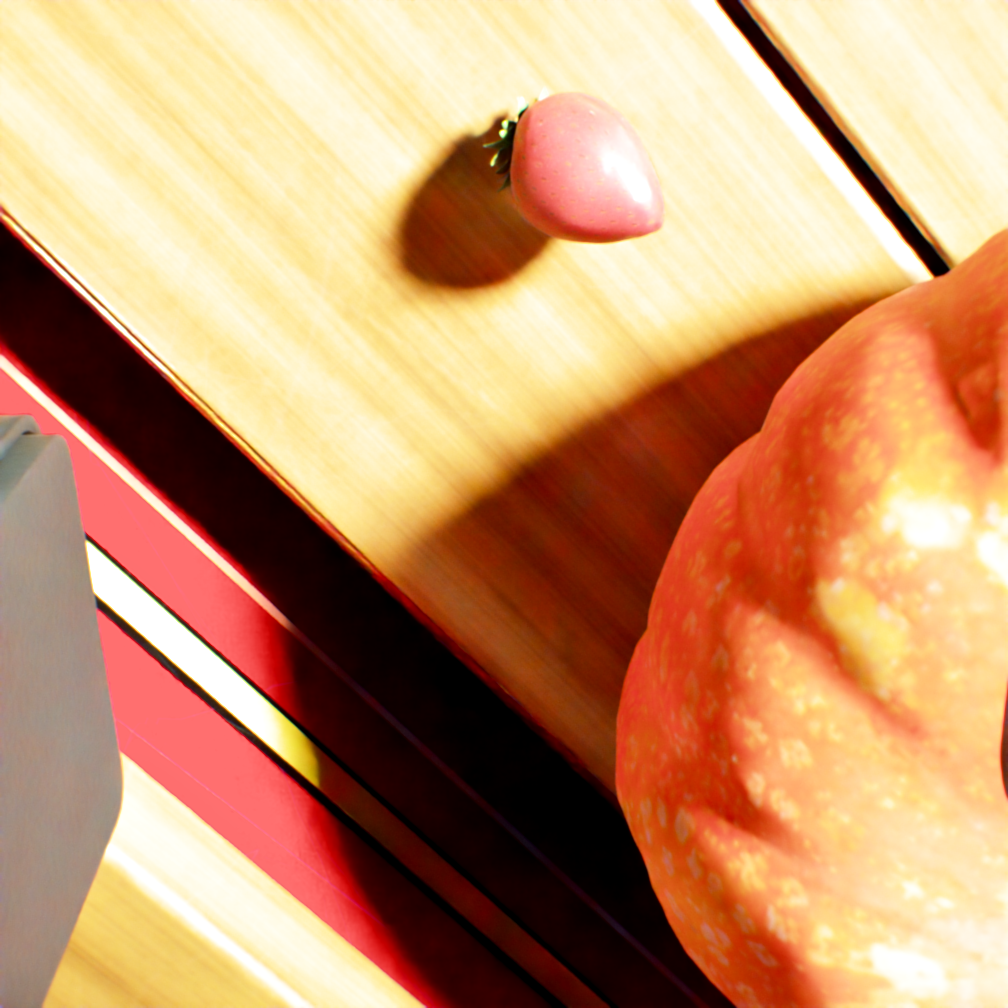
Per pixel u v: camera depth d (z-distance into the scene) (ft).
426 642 1.310
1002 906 0.687
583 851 1.328
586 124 0.783
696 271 0.885
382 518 1.018
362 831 1.121
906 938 0.707
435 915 1.137
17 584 0.297
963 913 0.695
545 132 0.787
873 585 0.665
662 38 0.815
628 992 1.272
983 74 0.799
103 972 0.943
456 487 0.995
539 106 0.796
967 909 0.693
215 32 0.852
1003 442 0.629
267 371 0.969
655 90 0.831
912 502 0.651
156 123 0.888
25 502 0.302
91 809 0.340
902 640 0.660
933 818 0.681
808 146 0.835
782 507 0.708
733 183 0.853
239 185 0.901
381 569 1.043
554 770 1.359
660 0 0.804
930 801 0.679
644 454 0.959
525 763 1.330
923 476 0.652
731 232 0.869
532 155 0.791
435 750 1.241
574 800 1.358
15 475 0.302
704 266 0.883
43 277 1.171
